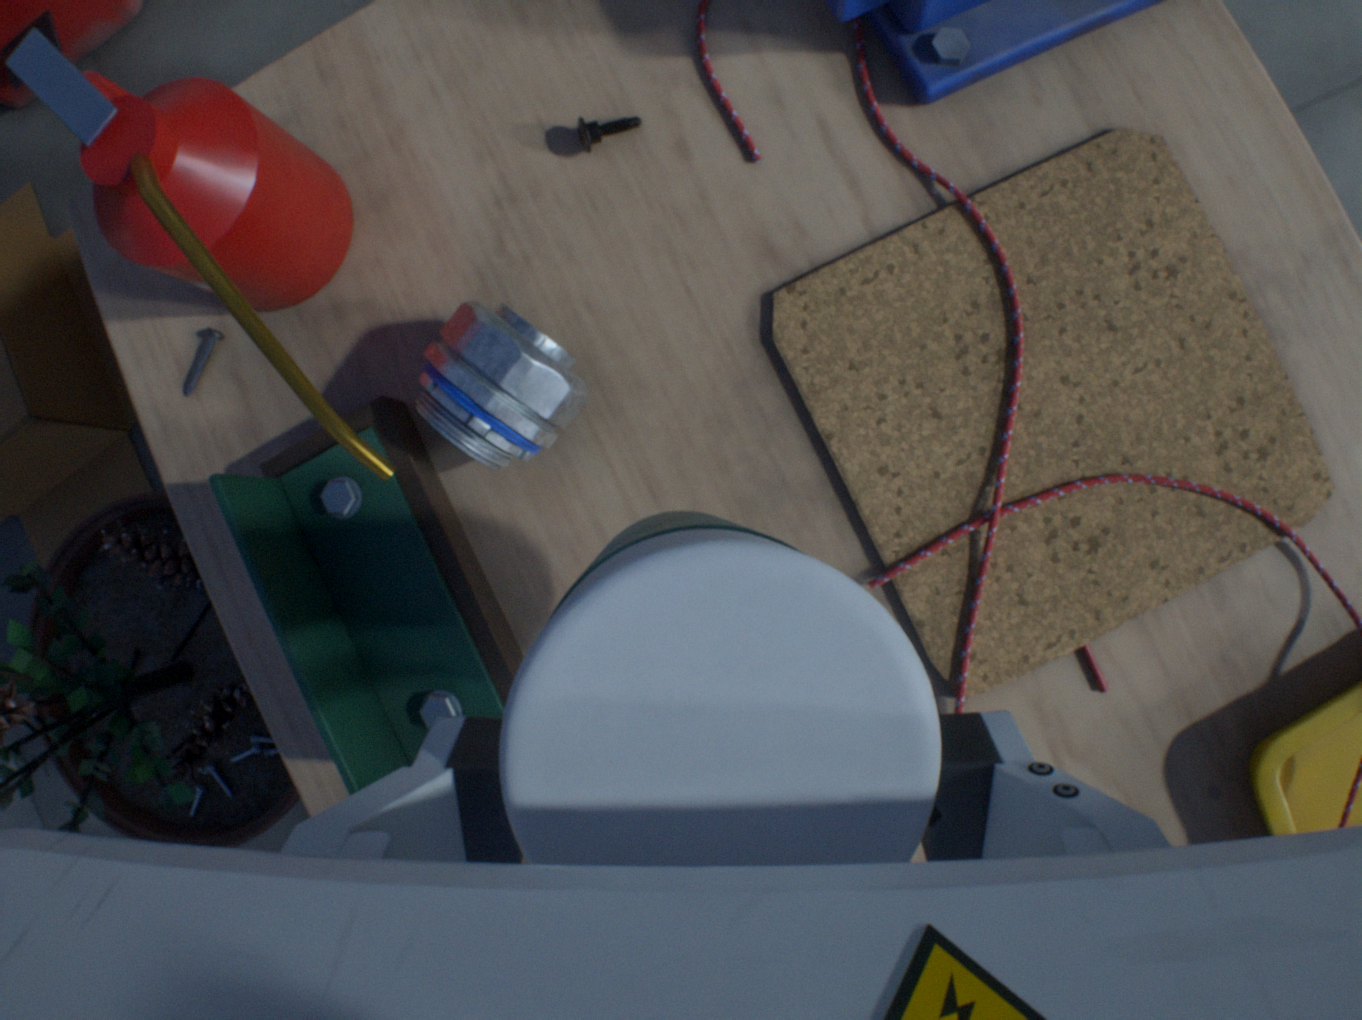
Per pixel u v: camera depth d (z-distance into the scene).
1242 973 0.082
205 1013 0.082
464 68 0.400
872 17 0.371
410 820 0.132
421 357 0.401
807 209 0.383
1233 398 0.359
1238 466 0.358
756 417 0.385
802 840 0.130
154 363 0.416
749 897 0.098
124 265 0.419
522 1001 0.086
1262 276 0.361
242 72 1.356
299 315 0.407
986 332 0.370
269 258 0.355
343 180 0.406
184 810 1.030
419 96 0.403
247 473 0.409
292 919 0.095
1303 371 0.359
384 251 0.403
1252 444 0.358
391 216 0.403
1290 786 0.354
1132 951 0.086
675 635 0.129
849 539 0.380
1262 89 0.361
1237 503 0.356
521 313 0.396
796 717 0.130
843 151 0.382
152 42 1.377
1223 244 0.363
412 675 0.370
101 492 1.369
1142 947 0.087
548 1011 0.084
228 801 1.024
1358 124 1.167
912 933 0.092
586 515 0.392
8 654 1.392
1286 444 0.356
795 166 0.384
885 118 0.380
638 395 0.390
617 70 0.393
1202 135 0.364
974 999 0.083
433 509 0.374
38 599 0.802
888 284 0.375
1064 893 0.095
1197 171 0.365
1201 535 0.360
